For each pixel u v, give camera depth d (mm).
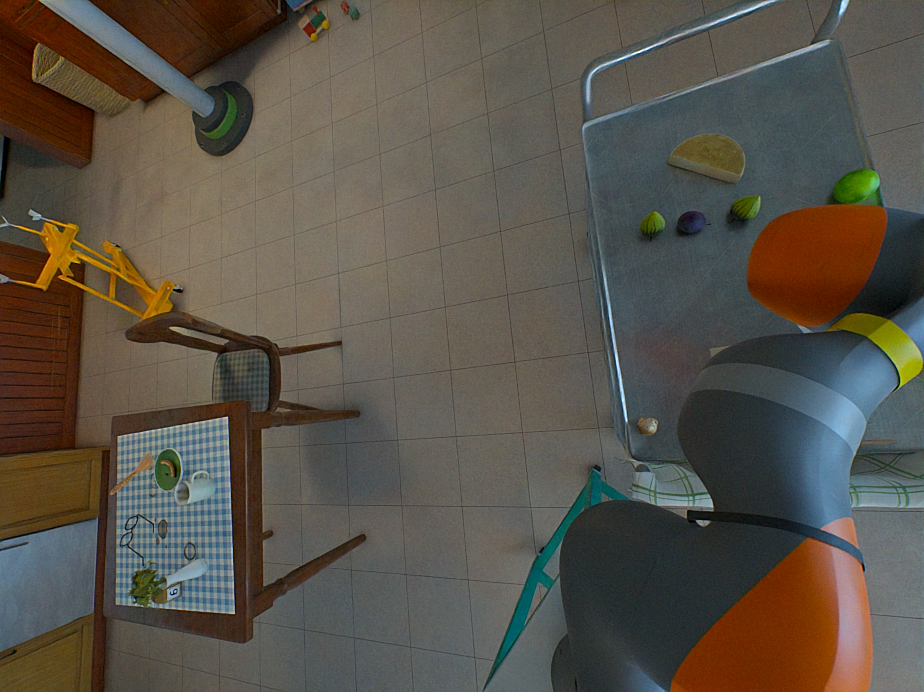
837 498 283
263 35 2617
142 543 1421
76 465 2508
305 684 1959
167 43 2570
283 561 2092
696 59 1568
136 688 2422
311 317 2197
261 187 2468
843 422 307
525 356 1707
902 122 1303
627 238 793
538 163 1778
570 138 1733
